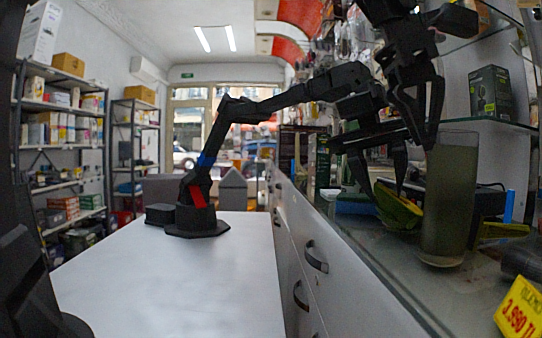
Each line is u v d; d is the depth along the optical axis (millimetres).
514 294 124
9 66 130
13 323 103
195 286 465
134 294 406
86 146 2322
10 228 138
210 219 797
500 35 405
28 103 1399
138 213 3858
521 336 92
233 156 4787
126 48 3667
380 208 409
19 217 1225
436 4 637
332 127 1919
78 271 446
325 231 504
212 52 5160
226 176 3383
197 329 335
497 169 481
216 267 555
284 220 1252
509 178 438
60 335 166
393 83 291
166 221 821
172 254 608
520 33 318
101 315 324
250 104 582
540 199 333
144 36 3962
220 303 413
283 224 1251
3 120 133
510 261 185
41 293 159
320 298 509
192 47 4796
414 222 345
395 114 953
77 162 2696
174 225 816
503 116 396
